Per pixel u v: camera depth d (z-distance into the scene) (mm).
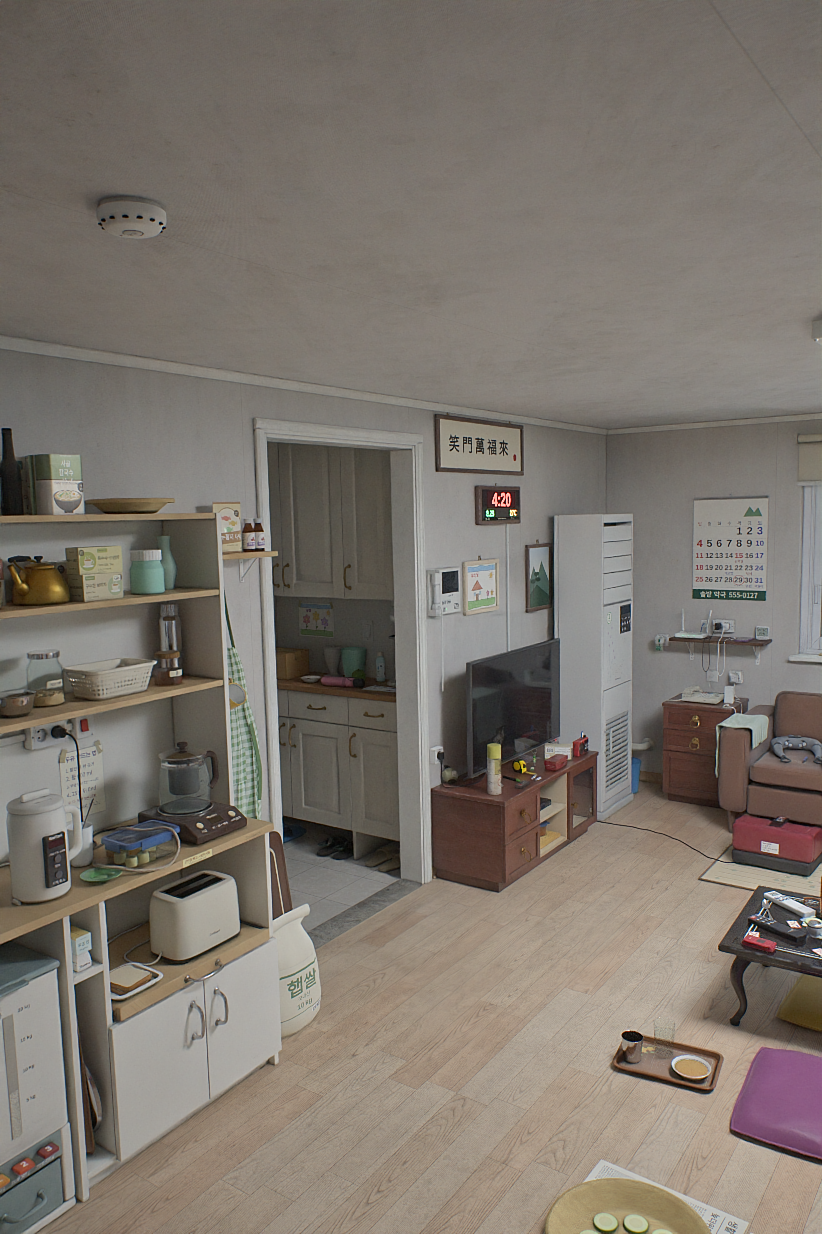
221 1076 2816
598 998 3412
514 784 4542
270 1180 2514
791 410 5105
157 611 3059
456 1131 2695
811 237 1828
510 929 3995
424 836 4484
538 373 3526
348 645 5168
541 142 1327
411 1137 2674
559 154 1373
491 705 4562
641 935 3909
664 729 5629
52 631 2743
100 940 2453
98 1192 2484
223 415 3291
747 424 5506
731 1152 2580
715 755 5467
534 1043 3133
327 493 4661
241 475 3378
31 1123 2313
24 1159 2296
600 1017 3284
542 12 982
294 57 1065
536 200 1572
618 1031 3193
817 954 3080
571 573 5293
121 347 2801
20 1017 2272
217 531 2913
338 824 4866
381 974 3630
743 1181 2467
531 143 1329
